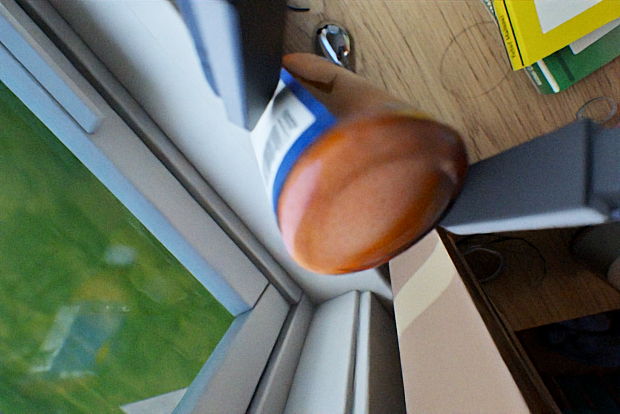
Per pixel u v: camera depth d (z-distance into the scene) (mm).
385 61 263
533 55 189
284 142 56
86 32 182
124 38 176
